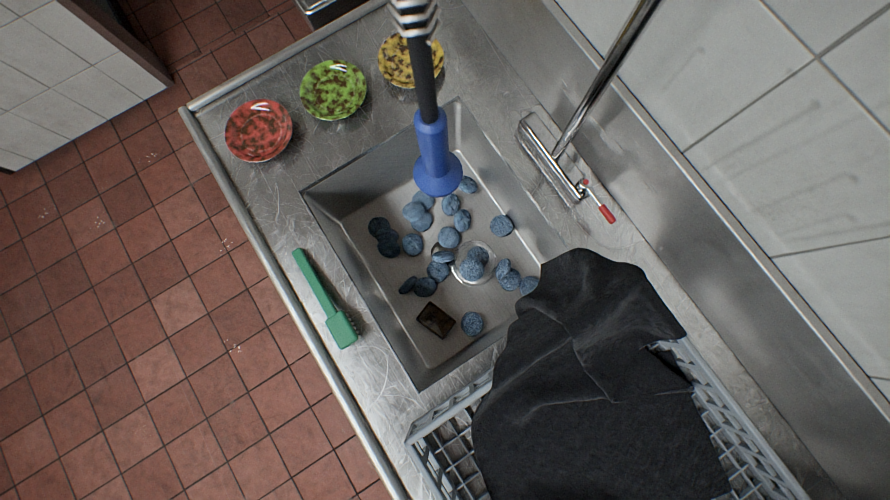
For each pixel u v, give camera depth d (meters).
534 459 0.625
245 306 1.571
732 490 0.614
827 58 0.331
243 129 0.750
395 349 0.706
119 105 1.719
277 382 1.512
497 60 0.789
